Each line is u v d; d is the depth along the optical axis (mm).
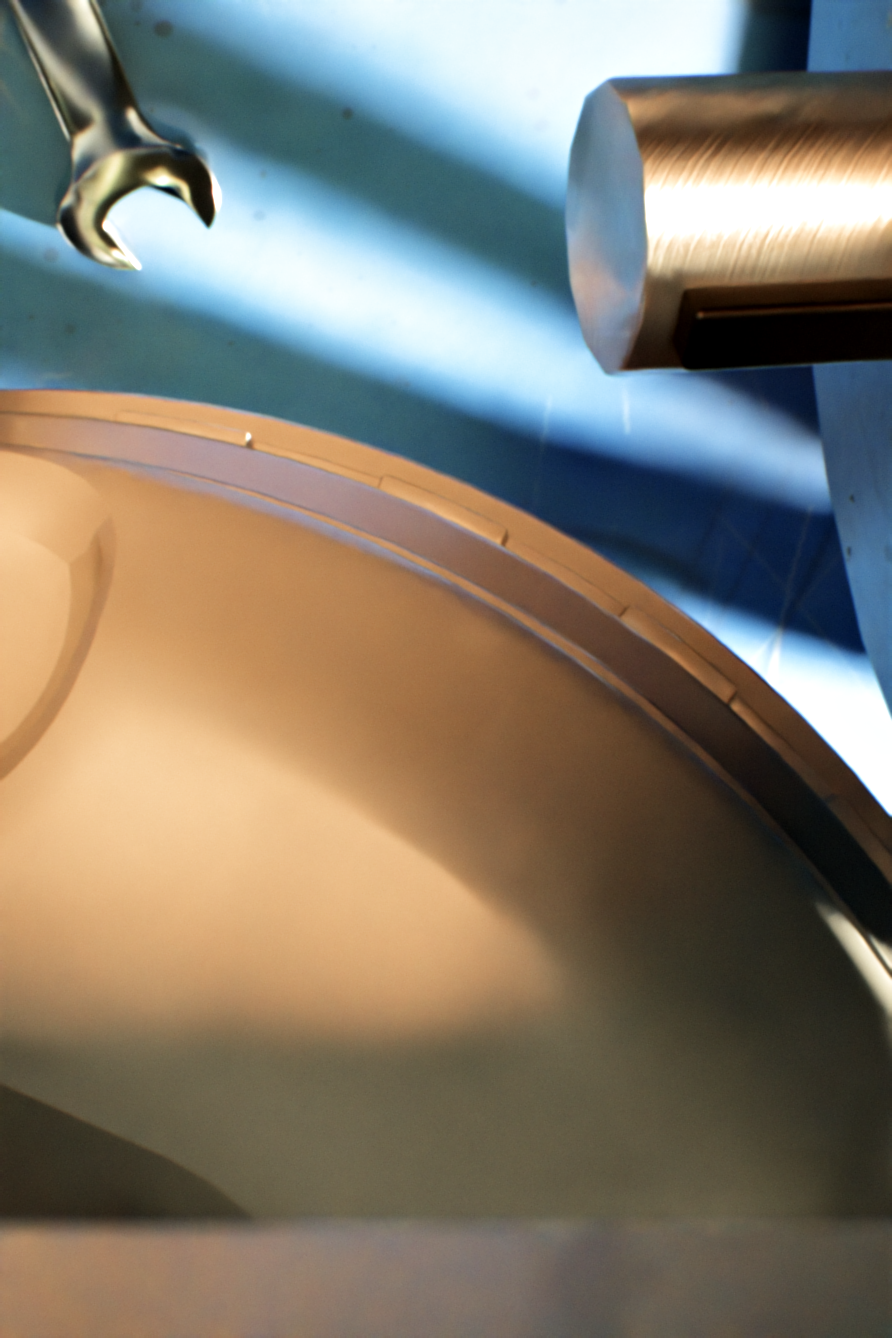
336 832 156
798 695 396
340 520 191
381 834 156
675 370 187
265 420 229
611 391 335
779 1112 155
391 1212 153
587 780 163
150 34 277
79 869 156
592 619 199
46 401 229
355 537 173
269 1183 154
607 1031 154
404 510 202
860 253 178
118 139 282
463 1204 153
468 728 162
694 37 293
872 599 252
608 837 161
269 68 284
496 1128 154
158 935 156
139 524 168
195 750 157
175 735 157
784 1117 155
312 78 286
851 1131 158
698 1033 155
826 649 388
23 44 274
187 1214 151
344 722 158
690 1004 156
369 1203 153
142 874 156
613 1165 153
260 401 323
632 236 177
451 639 167
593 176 186
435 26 284
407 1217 153
